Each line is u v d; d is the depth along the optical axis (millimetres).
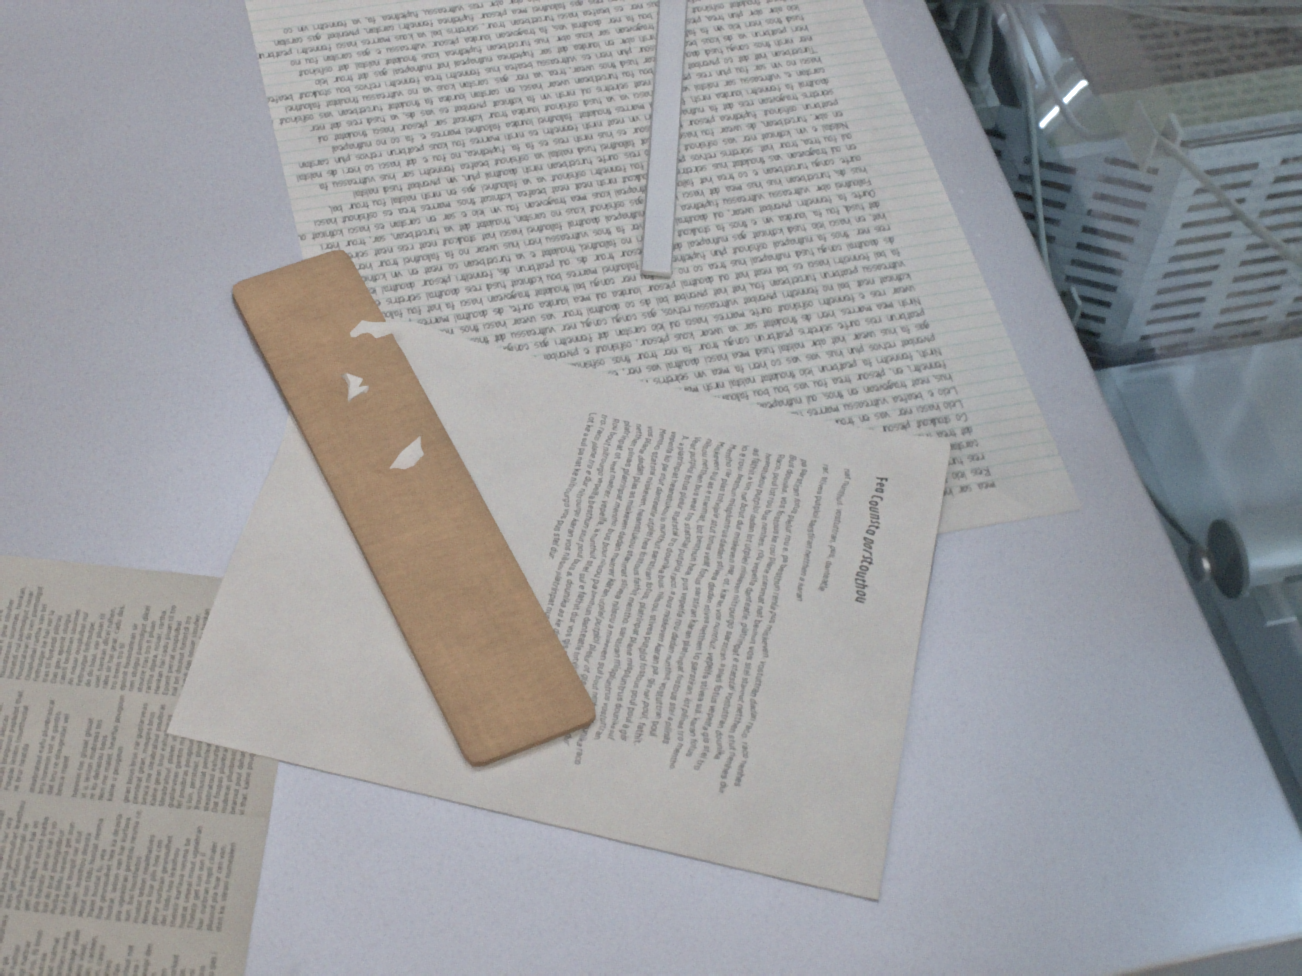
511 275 1173
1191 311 1523
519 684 1035
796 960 969
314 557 1075
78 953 963
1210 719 1038
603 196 1204
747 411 1127
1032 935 978
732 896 985
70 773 1010
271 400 1126
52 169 1206
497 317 1157
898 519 1092
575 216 1195
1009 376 1144
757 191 1208
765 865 993
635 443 1115
